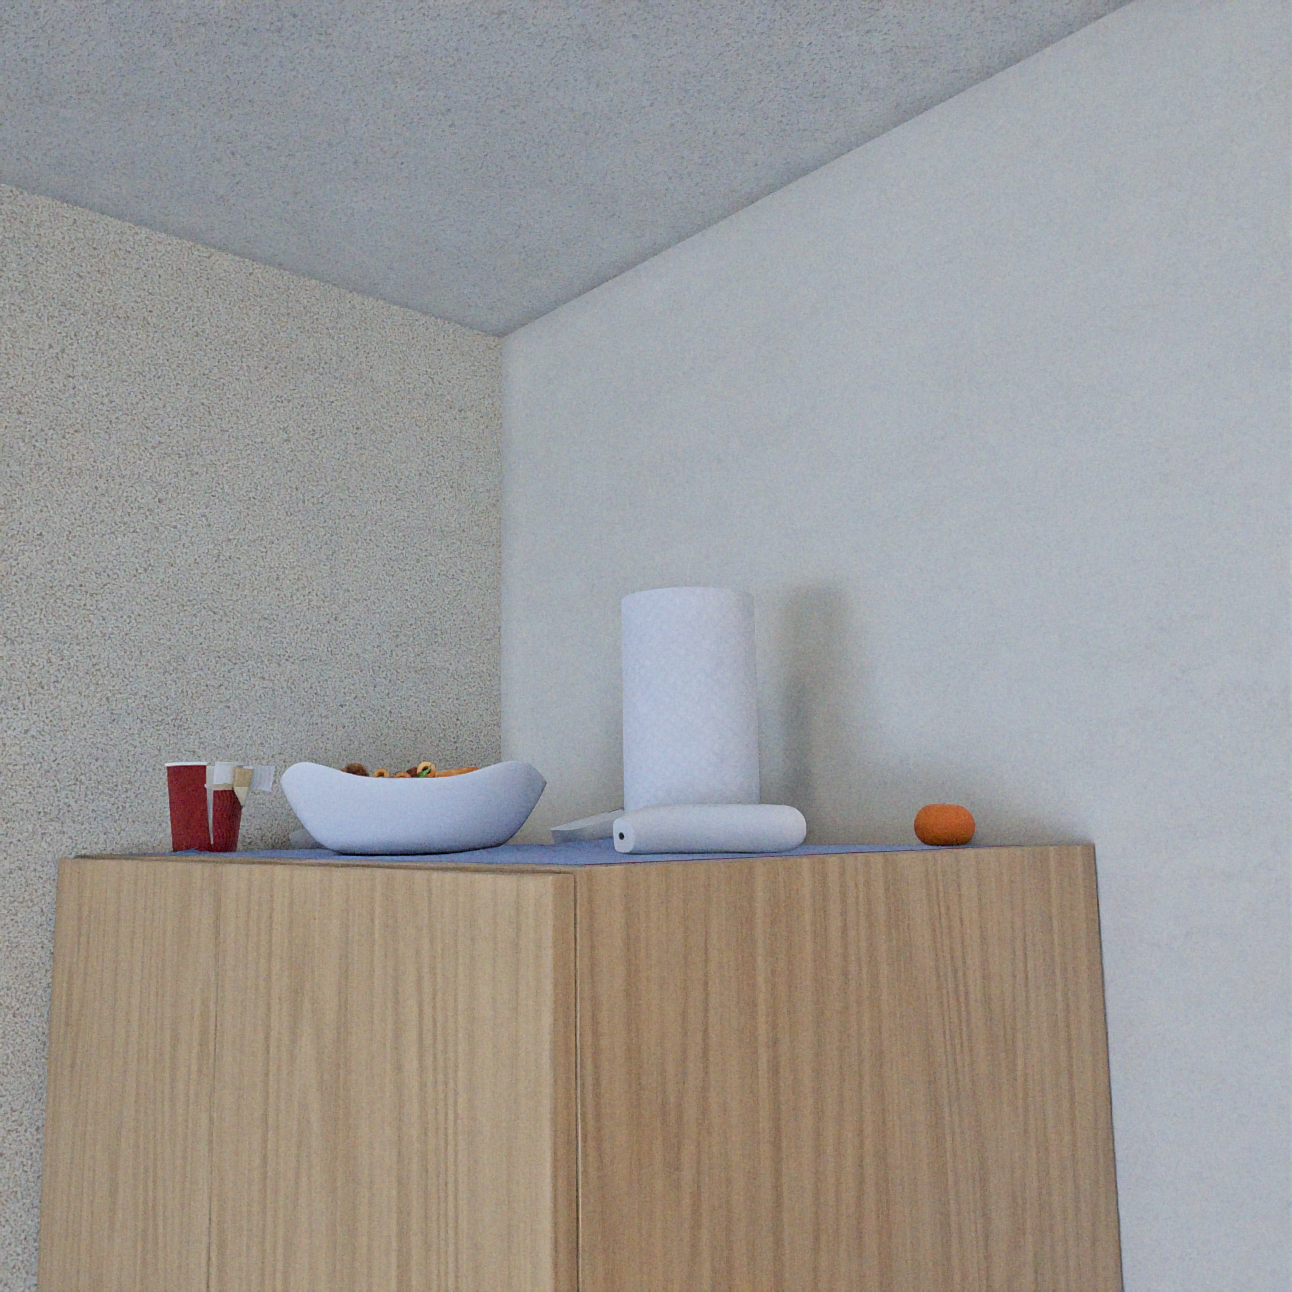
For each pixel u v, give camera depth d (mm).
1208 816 984
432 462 1729
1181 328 1038
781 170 1380
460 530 1748
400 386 1707
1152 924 1011
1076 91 1135
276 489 1561
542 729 1675
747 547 1408
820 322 1354
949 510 1202
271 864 952
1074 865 1025
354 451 1645
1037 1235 922
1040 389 1136
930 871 886
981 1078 898
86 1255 1141
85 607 1382
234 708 1486
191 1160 976
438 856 978
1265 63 1002
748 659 1076
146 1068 1066
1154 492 1043
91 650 1380
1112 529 1070
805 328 1370
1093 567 1080
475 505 1770
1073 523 1099
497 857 915
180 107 1238
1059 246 1134
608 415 1627
